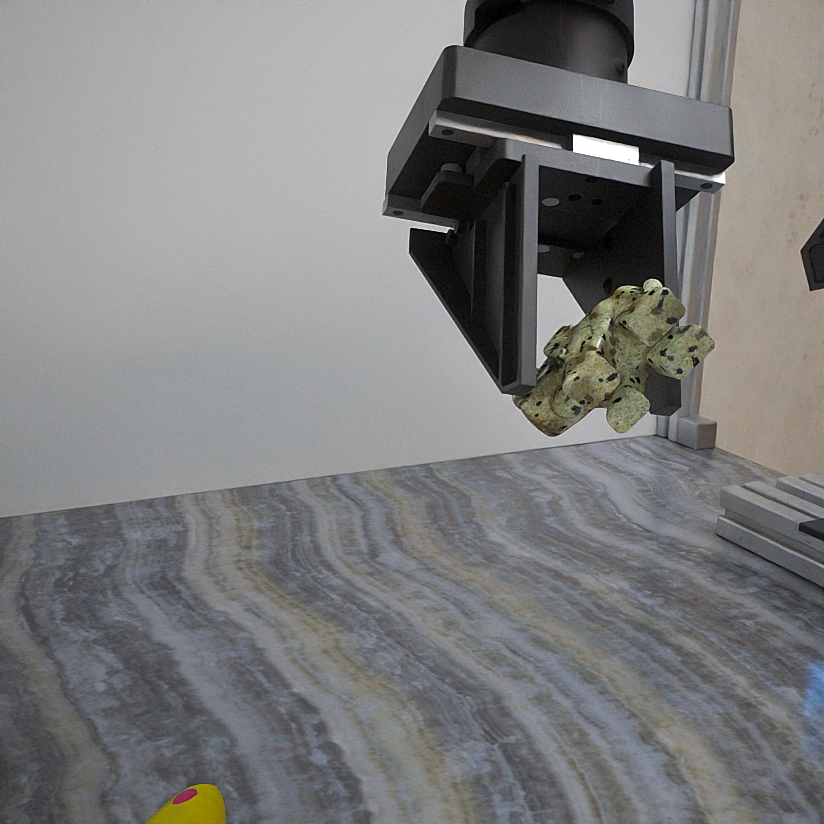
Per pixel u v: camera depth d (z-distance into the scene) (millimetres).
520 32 351
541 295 998
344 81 860
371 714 564
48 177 777
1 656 612
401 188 368
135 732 540
